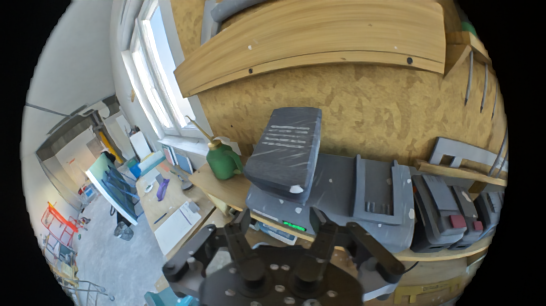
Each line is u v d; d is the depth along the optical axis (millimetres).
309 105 204
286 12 90
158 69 595
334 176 165
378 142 171
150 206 665
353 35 77
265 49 129
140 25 370
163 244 429
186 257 51
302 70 172
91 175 723
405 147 144
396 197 99
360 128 178
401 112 124
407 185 109
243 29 121
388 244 88
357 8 57
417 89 92
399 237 83
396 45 59
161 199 701
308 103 202
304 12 83
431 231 58
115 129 3507
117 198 1123
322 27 86
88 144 2393
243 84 240
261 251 63
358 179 133
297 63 124
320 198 155
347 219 125
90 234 887
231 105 293
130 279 564
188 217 570
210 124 389
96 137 2720
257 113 271
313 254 51
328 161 182
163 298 154
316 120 137
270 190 135
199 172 362
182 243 443
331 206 143
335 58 101
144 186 886
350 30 75
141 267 743
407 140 137
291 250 62
